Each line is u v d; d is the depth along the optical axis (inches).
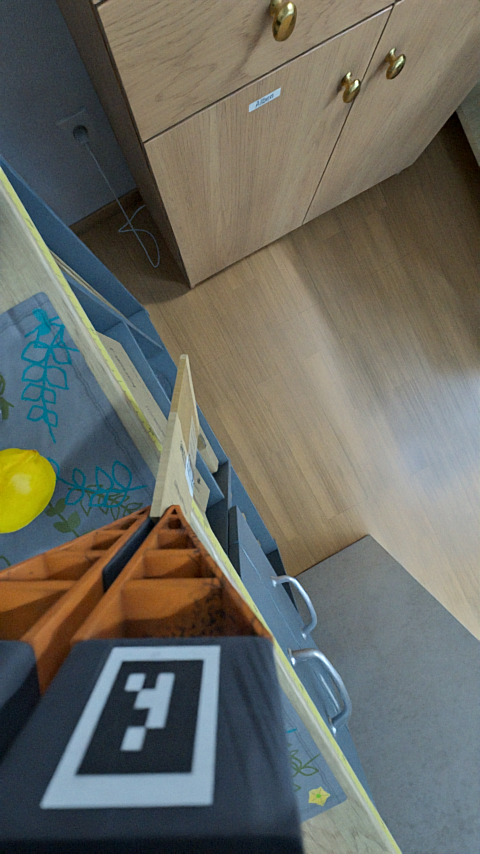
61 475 9.01
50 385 8.72
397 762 21.09
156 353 38.24
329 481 44.44
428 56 21.27
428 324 42.42
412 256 41.35
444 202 40.71
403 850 17.48
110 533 3.71
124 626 2.54
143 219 39.75
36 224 18.42
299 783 10.45
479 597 47.28
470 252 41.54
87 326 8.97
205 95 15.81
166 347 41.63
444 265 41.62
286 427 43.36
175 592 2.50
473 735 20.27
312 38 15.80
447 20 19.08
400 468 44.57
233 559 15.50
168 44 12.84
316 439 43.69
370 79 20.60
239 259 37.85
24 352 8.60
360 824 10.78
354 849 10.90
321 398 43.07
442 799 18.46
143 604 2.52
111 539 3.70
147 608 2.52
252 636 1.99
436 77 23.90
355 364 42.71
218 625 2.55
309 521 45.01
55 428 8.86
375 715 24.32
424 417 43.85
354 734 23.92
